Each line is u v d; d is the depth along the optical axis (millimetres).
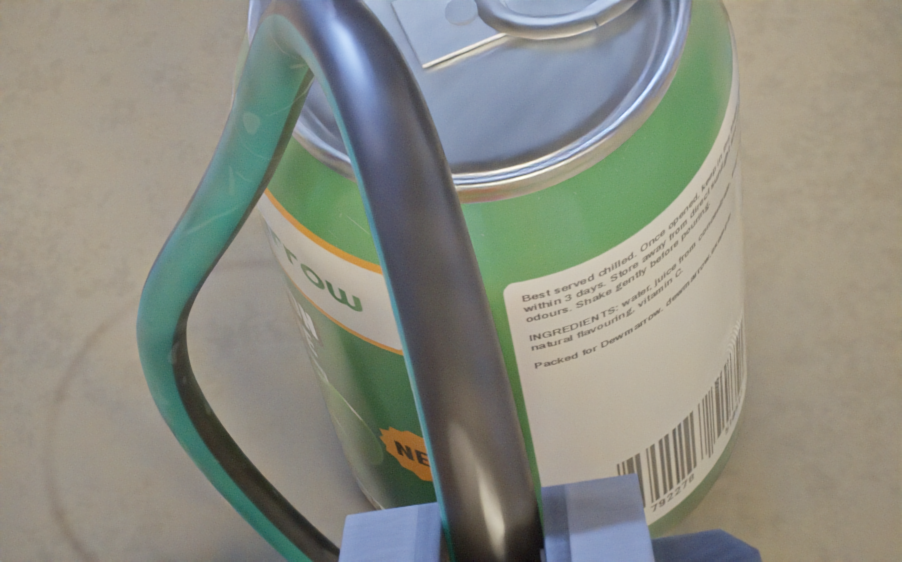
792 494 388
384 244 167
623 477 165
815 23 433
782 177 418
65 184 435
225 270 422
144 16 452
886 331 400
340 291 308
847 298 404
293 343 413
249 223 426
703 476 367
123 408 410
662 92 292
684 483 362
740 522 386
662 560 160
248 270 421
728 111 306
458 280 165
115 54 448
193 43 447
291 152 299
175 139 437
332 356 332
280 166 302
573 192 291
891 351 398
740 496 389
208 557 395
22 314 422
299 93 224
